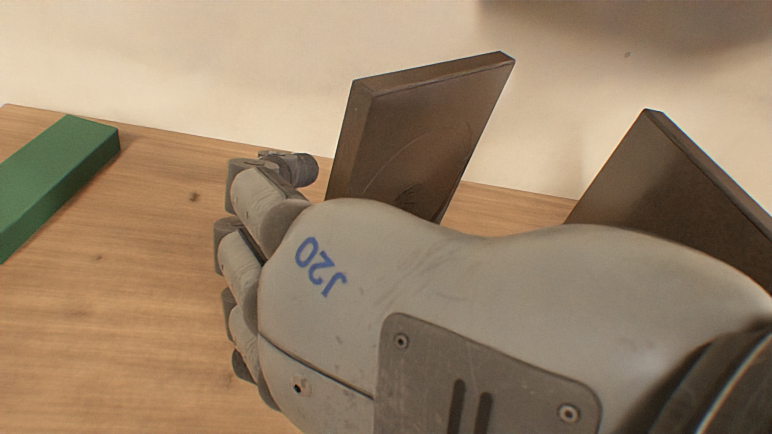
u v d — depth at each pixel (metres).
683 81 0.477
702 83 0.480
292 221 0.113
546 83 0.468
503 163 0.533
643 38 0.443
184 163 0.434
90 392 0.267
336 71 0.445
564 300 0.075
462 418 0.083
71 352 0.281
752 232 0.213
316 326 0.102
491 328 0.080
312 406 0.110
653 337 0.069
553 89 0.473
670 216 0.259
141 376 0.281
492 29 0.428
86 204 0.369
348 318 0.096
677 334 0.068
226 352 0.306
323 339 0.101
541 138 0.513
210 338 0.310
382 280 0.092
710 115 0.507
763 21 0.440
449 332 0.083
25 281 0.308
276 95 0.458
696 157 0.250
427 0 0.407
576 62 0.455
